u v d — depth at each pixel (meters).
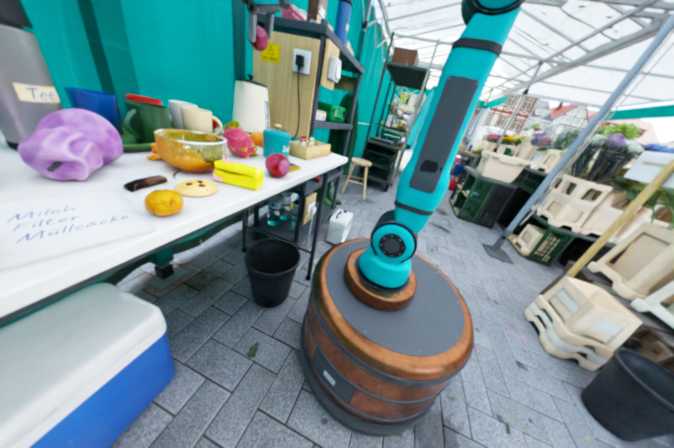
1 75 0.316
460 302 0.725
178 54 0.833
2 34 0.303
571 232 1.957
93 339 0.482
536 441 0.777
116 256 0.228
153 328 0.560
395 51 2.510
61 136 0.299
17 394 0.384
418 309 0.653
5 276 0.176
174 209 0.290
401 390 0.515
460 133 0.464
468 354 0.569
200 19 0.867
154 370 0.611
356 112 1.610
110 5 0.580
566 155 1.622
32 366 0.420
